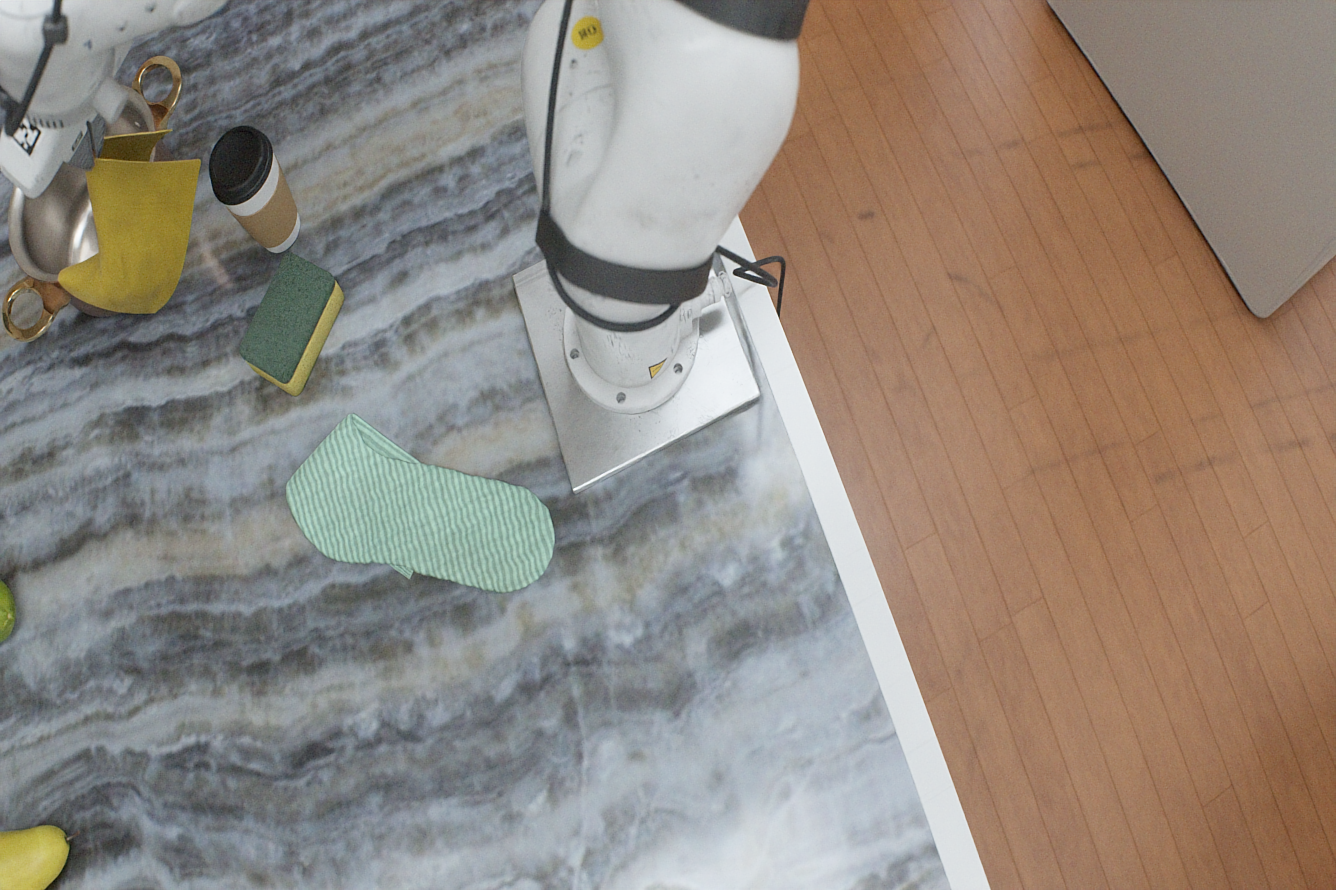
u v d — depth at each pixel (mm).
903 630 1575
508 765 701
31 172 506
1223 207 1671
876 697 699
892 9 1985
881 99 1911
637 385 766
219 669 737
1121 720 1496
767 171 1872
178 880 684
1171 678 1509
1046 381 1695
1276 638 1512
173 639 747
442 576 744
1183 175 1751
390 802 697
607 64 496
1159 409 1663
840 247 1808
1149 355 1697
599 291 478
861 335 1748
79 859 691
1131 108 1829
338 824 693
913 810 671
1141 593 1560
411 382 806
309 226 864
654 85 396
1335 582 1531
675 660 718
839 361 1735
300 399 808
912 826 668
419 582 750
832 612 722
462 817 691
